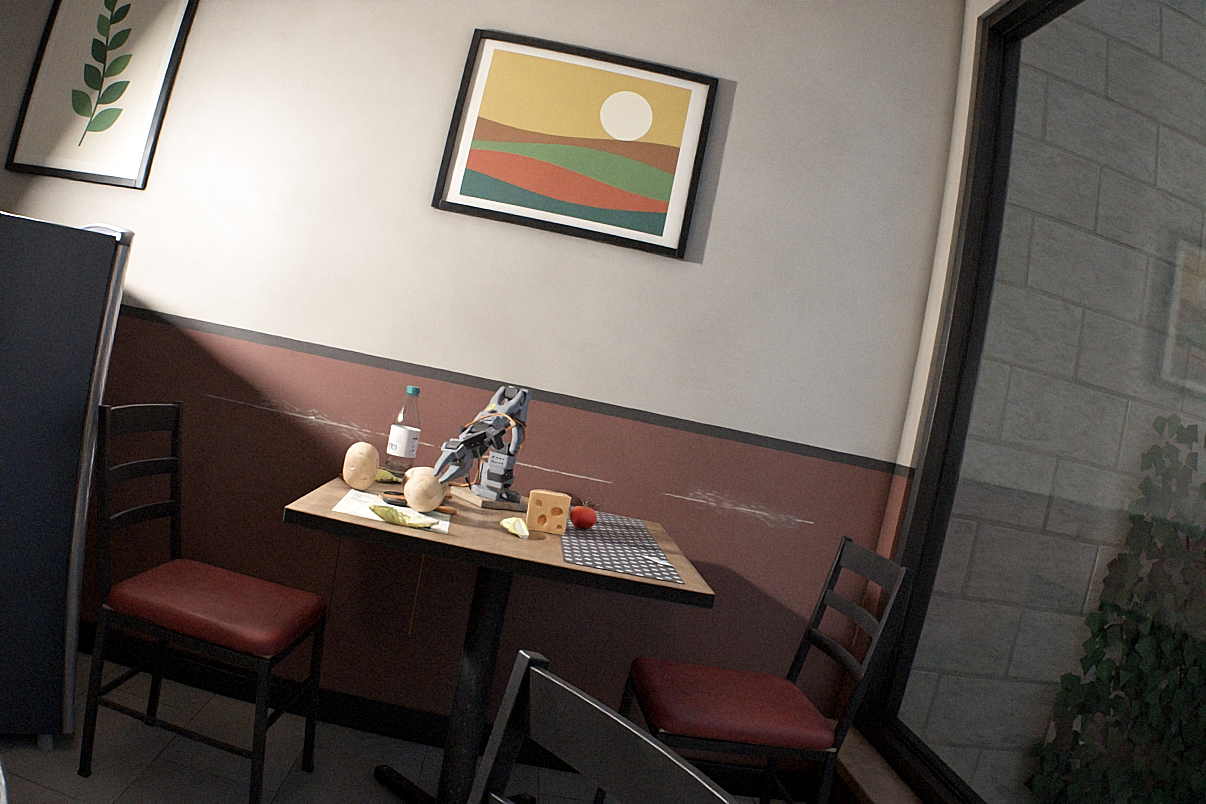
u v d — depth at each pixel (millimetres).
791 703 1963
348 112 2352
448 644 2435
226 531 2384
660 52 2394
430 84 2362
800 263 2444
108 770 1781
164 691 2303
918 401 2412
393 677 2430
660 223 2404
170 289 2343
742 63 2409
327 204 2361
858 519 2487
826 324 2456
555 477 2431
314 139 2349
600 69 2375
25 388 1644
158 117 2293
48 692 1746
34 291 1625
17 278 1594
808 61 2420
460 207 2360
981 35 2346
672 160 2398
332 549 2404
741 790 2502
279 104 2338
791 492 2472
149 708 2070
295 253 2362
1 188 2291
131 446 2356
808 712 1926
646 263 2419
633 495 2446
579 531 1981
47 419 1688
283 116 2340
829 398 2466
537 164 2378
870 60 2430
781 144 2426
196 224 2340
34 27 2270
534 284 2405
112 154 2300
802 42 2416
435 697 2440
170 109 2317
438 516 1804
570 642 2455
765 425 2459
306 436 2386
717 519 2463
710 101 2385
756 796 2506
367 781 2132
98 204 2316
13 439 1639
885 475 2486
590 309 2416
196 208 2337
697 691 1929
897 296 2465
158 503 1979
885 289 2462
